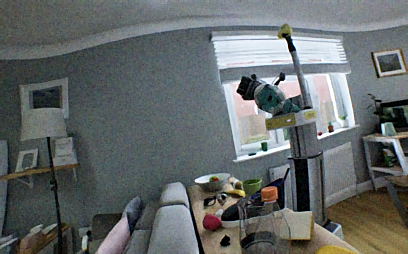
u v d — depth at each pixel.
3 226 1.491
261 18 2.063
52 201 1.554
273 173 1.788
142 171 1.744
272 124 1.335
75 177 1.618
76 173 1.630
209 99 1.911
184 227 0.647
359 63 2.321
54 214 1.544
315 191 1.284
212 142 1.869
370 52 2.385
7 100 1.600
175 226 0.650
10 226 1.495
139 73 1.841
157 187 1.747
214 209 0.992
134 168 1.736
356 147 2.143
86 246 0.902
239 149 2.091
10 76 1.629
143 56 1.865
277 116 1.290
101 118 1.738
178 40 1.935
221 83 1.853
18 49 1.621
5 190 1.491
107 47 1.819
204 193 1.359
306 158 1.347
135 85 1.823
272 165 1.930
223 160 1.865
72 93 1.712
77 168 1.638
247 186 1.005
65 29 1.488
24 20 1.325
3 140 1.518
